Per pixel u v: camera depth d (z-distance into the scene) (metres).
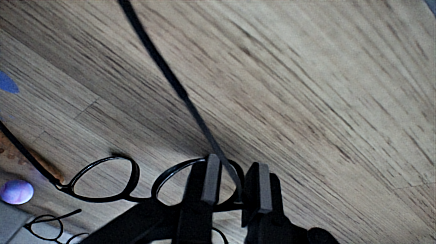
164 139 0.179
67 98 0.173
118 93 0.156
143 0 0.107
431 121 0.114
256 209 0.128
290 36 0.103
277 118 0.138
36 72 0.160
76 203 0.350
